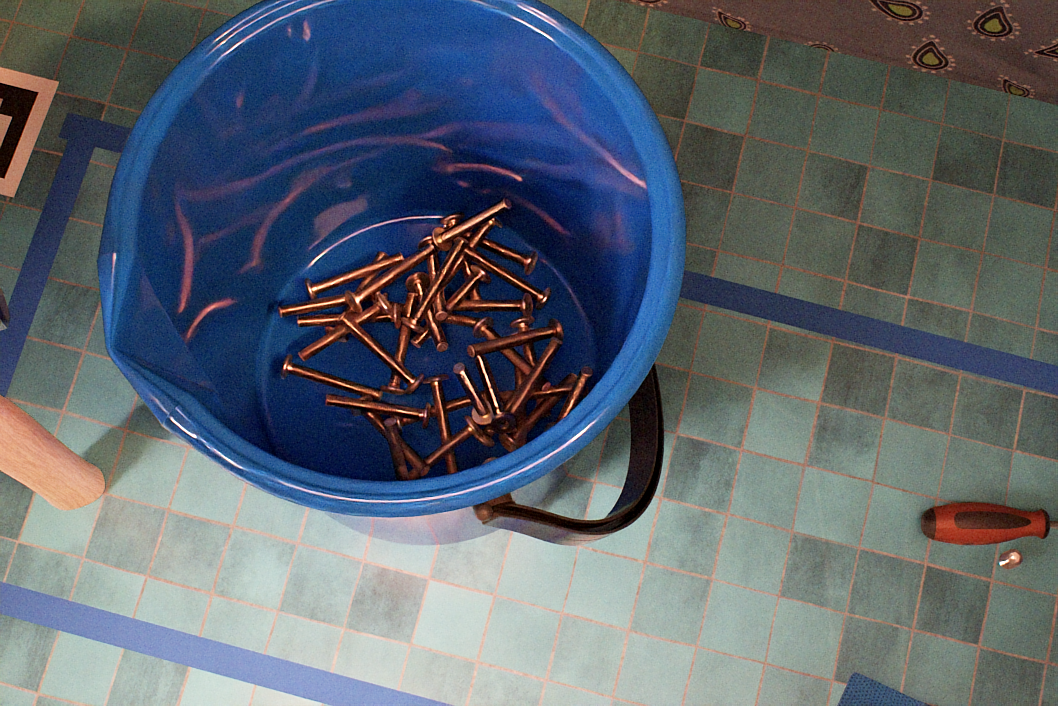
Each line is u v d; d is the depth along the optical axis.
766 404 0.987
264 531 0.960
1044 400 0.990
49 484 0.898
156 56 1.052
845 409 0.987
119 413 0.981
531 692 0.934
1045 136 1.042
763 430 0.982
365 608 0.947
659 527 0.964
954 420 0.985
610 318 0.916
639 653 0.942
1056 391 0.991
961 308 1.007
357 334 0.955
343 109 0.869
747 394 0.989
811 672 0.939
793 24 1.038
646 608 0.949
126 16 1.060
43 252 1.010
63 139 1.034
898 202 1.027
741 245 1.017
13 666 0.935
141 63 1.050
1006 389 0.991
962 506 0.947
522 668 0.938
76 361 0.990
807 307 1.005
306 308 0.966
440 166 0.951
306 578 0.952
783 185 1.030
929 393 0.990
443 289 0.973
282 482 0.698
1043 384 0.992
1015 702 0.935
